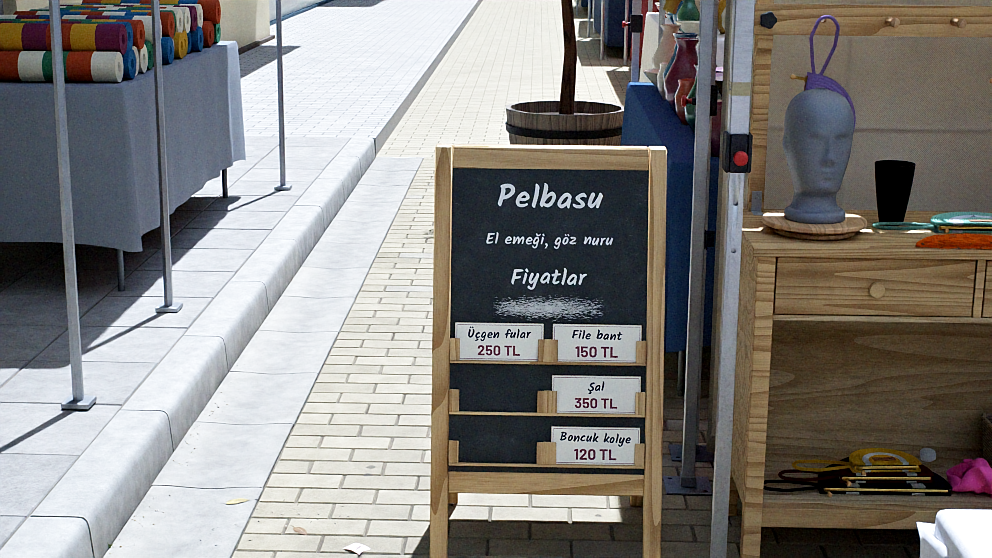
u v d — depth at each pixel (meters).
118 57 5.262
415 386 4.716
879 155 3.677
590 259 3.307
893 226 3.368
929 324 3.593
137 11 6.058
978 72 3.622
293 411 4.469
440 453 3.318
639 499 3.750
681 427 4.356
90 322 4.982
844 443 3.671
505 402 3.316
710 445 3.865
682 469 3.880
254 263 5.844
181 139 5.961
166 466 4.015
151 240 6.241
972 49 3.609
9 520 3.348
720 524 3.206
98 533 3.437
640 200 3.302
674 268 4.450
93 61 5.224
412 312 5.599
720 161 3.689
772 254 3.147
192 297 5.324
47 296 5.314
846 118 3.174
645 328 3.305
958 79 3.627
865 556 3.480
